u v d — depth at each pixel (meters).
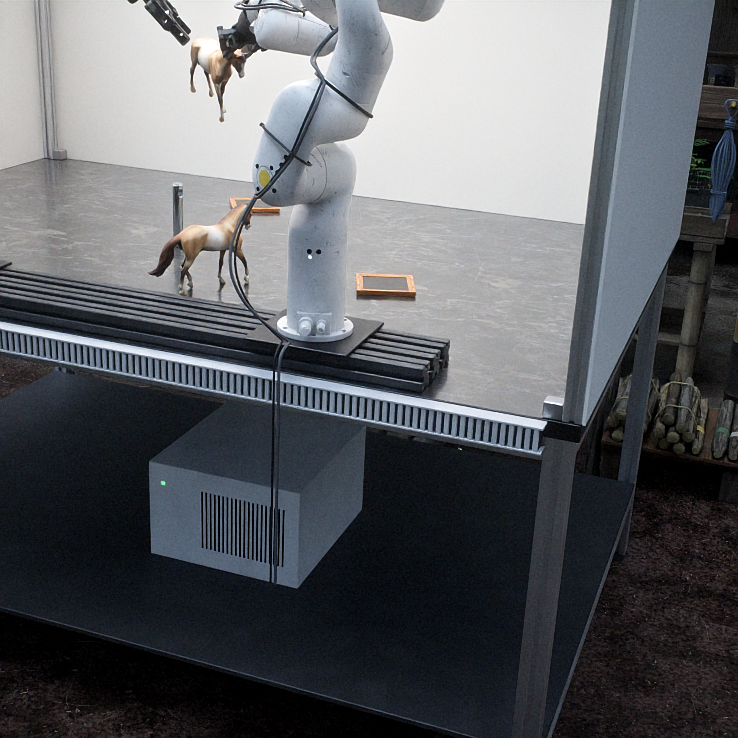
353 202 2.974
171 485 2.468
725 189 3.298
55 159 3.310
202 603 2.374
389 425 1.776
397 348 1.852
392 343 1.873
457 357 1.941
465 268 2.447
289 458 2.509
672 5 1.828
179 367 1.884
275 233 2.649
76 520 2.673
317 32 1.971
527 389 1.820
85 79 3.220
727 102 3.266
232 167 3.149
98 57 3.183
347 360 1.814
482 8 2.772
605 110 1.536
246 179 3.146
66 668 2.533
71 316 1.985
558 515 1.770
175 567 2.500
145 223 2.681
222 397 1.919
